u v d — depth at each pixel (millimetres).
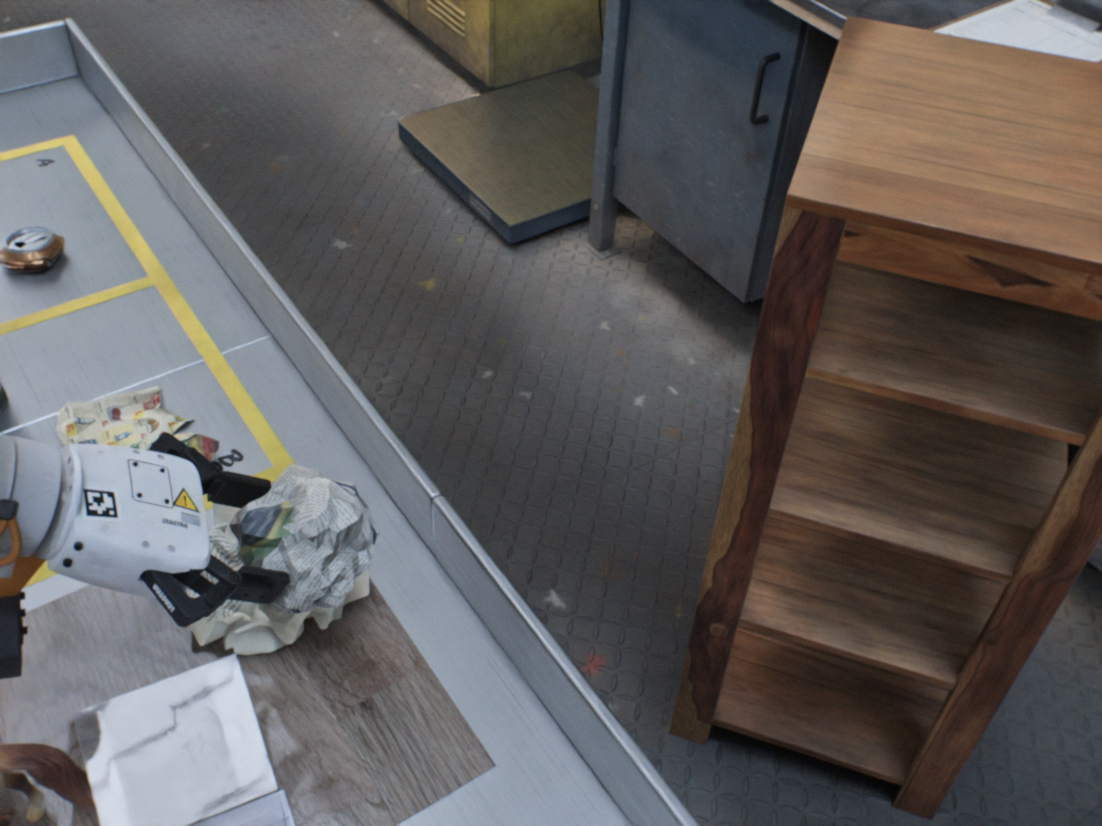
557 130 3088
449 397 2425
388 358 2508
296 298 2648
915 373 1267
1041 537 1310
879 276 1398
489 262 2784
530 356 2534
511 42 3242
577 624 2010
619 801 828
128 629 928
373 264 2758
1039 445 1538
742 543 1490
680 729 1838
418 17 3518
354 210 2923
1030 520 1437
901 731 1786
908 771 1718
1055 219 1112
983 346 1307
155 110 3247
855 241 1135
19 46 1529
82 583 961
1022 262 1089
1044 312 1360
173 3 3758
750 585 1644
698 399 2454
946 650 1576
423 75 3469
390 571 985
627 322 2637
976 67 1345
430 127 3070
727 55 2181
